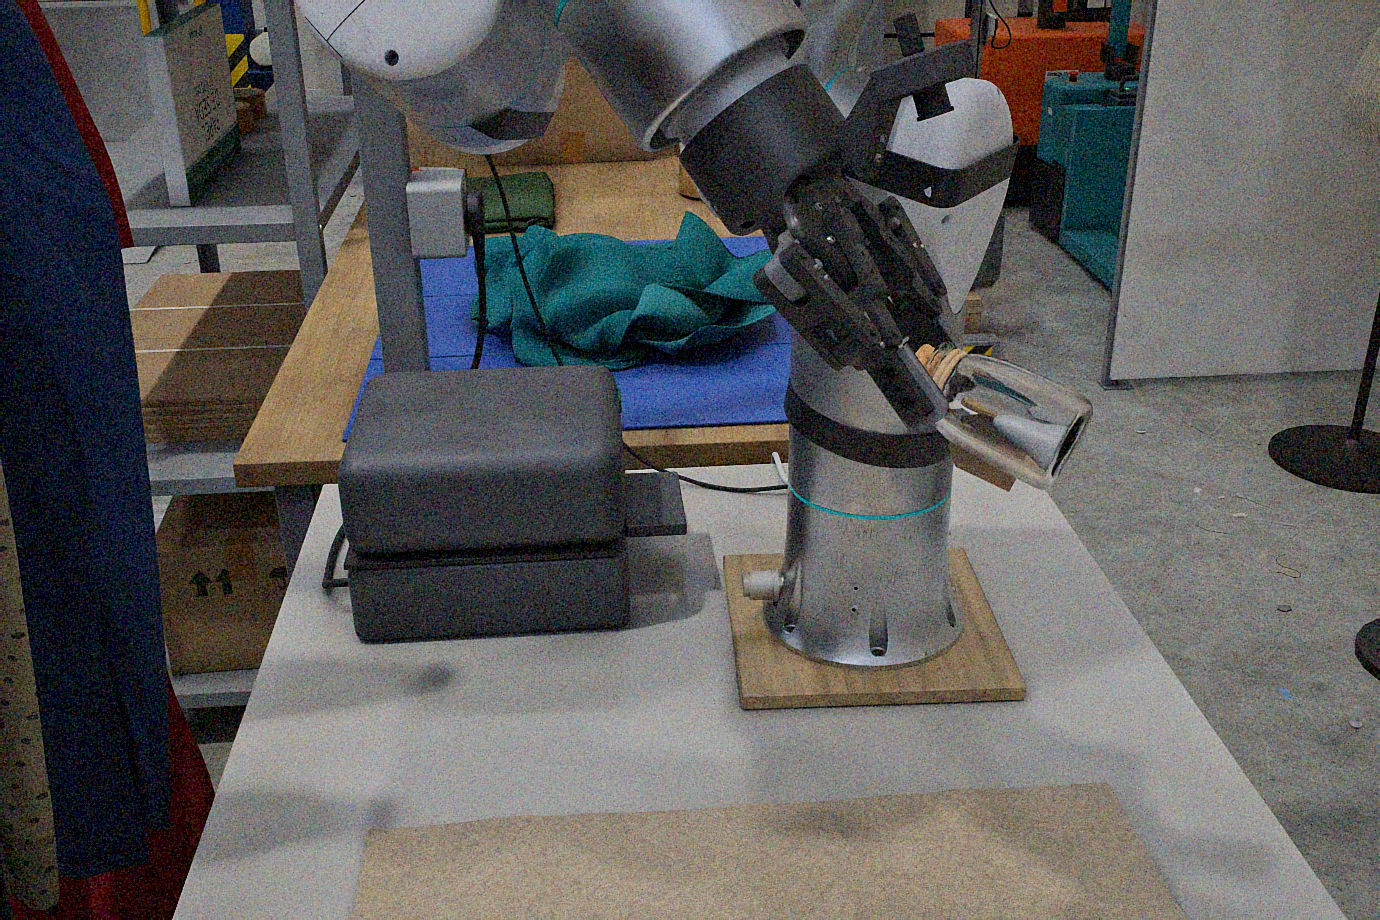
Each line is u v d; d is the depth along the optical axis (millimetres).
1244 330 3836
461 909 832
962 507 1304
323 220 2124
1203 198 3662
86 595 949
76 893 1250
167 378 2396
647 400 1533
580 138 2544
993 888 841
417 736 993
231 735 2484
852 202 671
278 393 1576
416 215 1250
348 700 1034
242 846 890
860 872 857
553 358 1629
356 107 1219
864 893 841
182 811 1221
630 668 1068
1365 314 3845
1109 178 4940
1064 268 4885
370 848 882
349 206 5746
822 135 628
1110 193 4964
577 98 2514
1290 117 3587
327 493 1346
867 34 6620
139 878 1239
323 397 1564
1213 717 2500
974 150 891
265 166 2377
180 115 2106
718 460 1452
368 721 1010
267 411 1529
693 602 1155
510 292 1686
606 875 856
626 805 923
